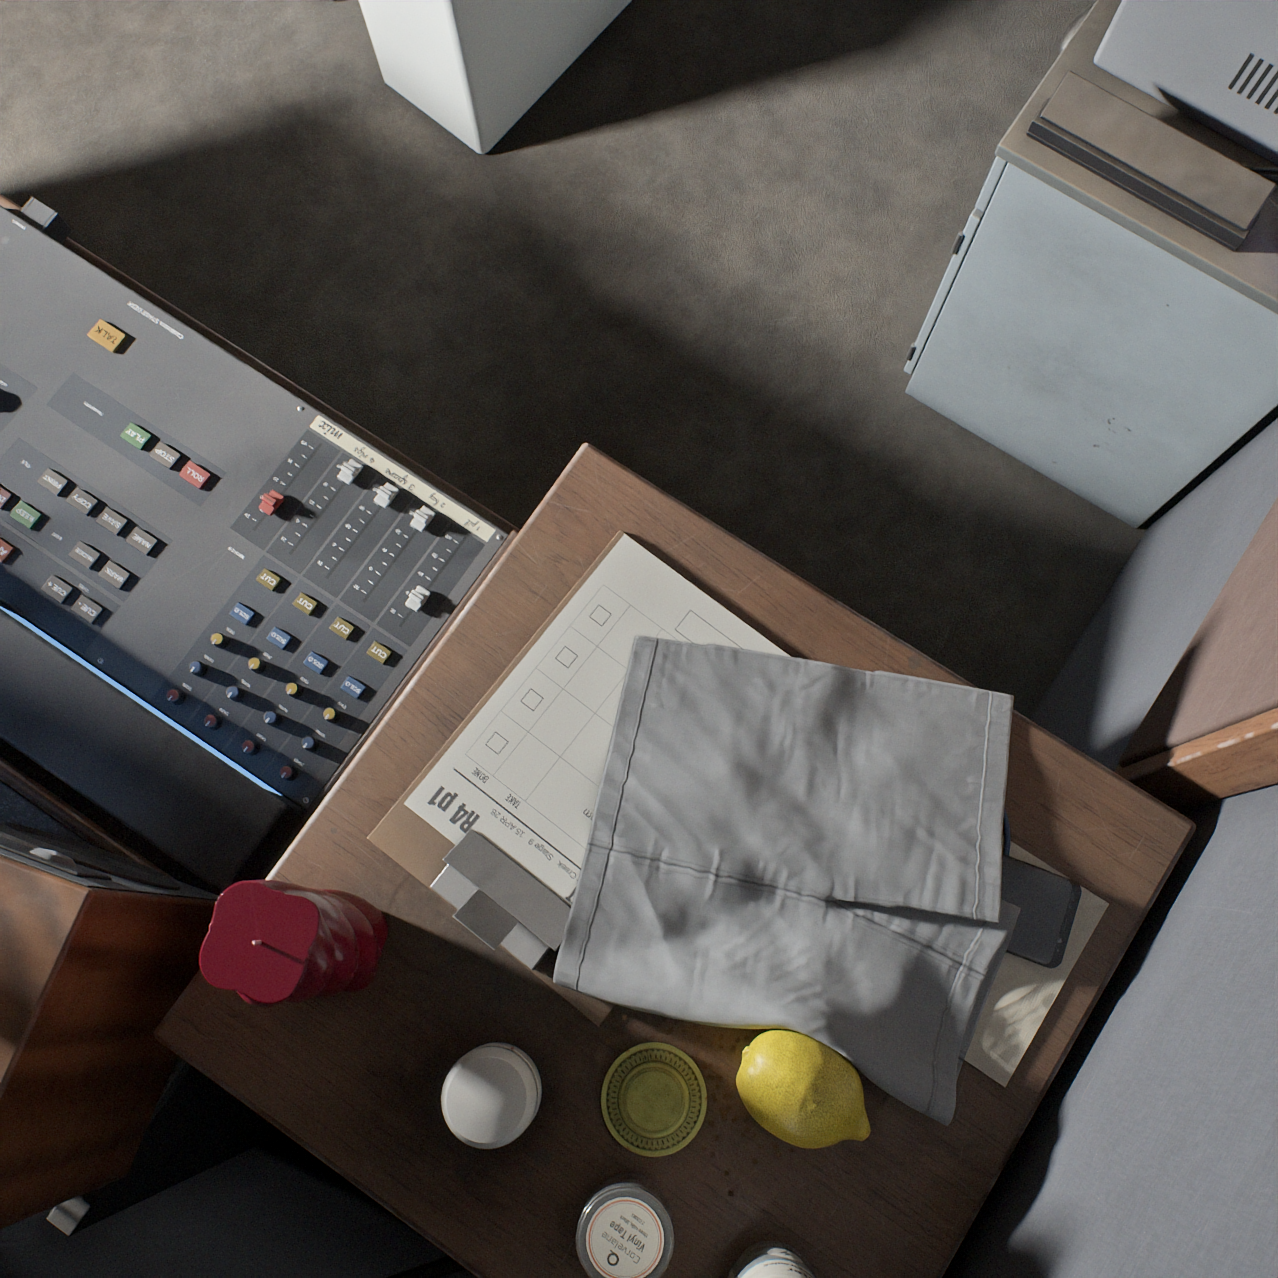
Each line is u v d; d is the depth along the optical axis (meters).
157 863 1.368
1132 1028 0.916
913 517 2.231
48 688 1.272
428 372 2.293
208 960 0.782
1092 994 0.972
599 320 2.315
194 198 2.368
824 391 2.284
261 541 1.384
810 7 2.456
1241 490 1.693
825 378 2.289
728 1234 0.935
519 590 1.042
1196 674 1.091
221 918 0.788
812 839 0.978
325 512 1.391
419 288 2.329
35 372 1.427
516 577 1.045
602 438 2.265
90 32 2.445
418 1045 0.964
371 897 0.988
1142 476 2.068
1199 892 0.954
